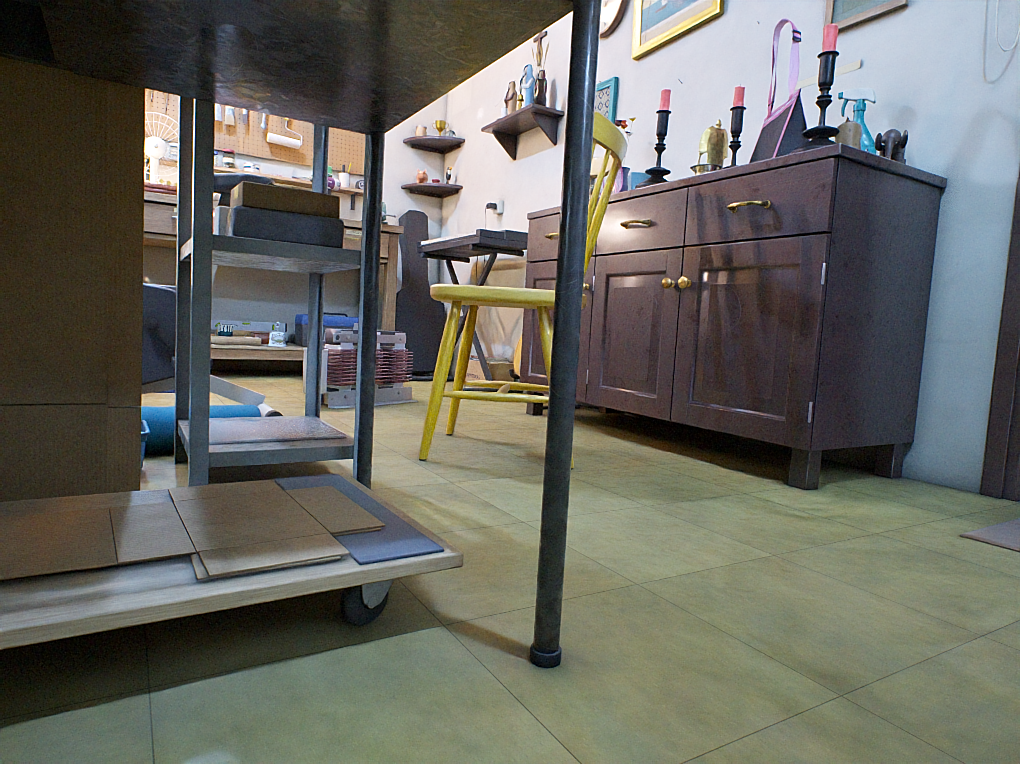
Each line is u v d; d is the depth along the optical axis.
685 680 0.656
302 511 0.813
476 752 0.528
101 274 1.033
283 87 0.911
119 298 1.062
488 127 3.391
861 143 1.773
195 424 1.107
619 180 2.606
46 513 0.752
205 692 0.589
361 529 0.762
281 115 1.041
